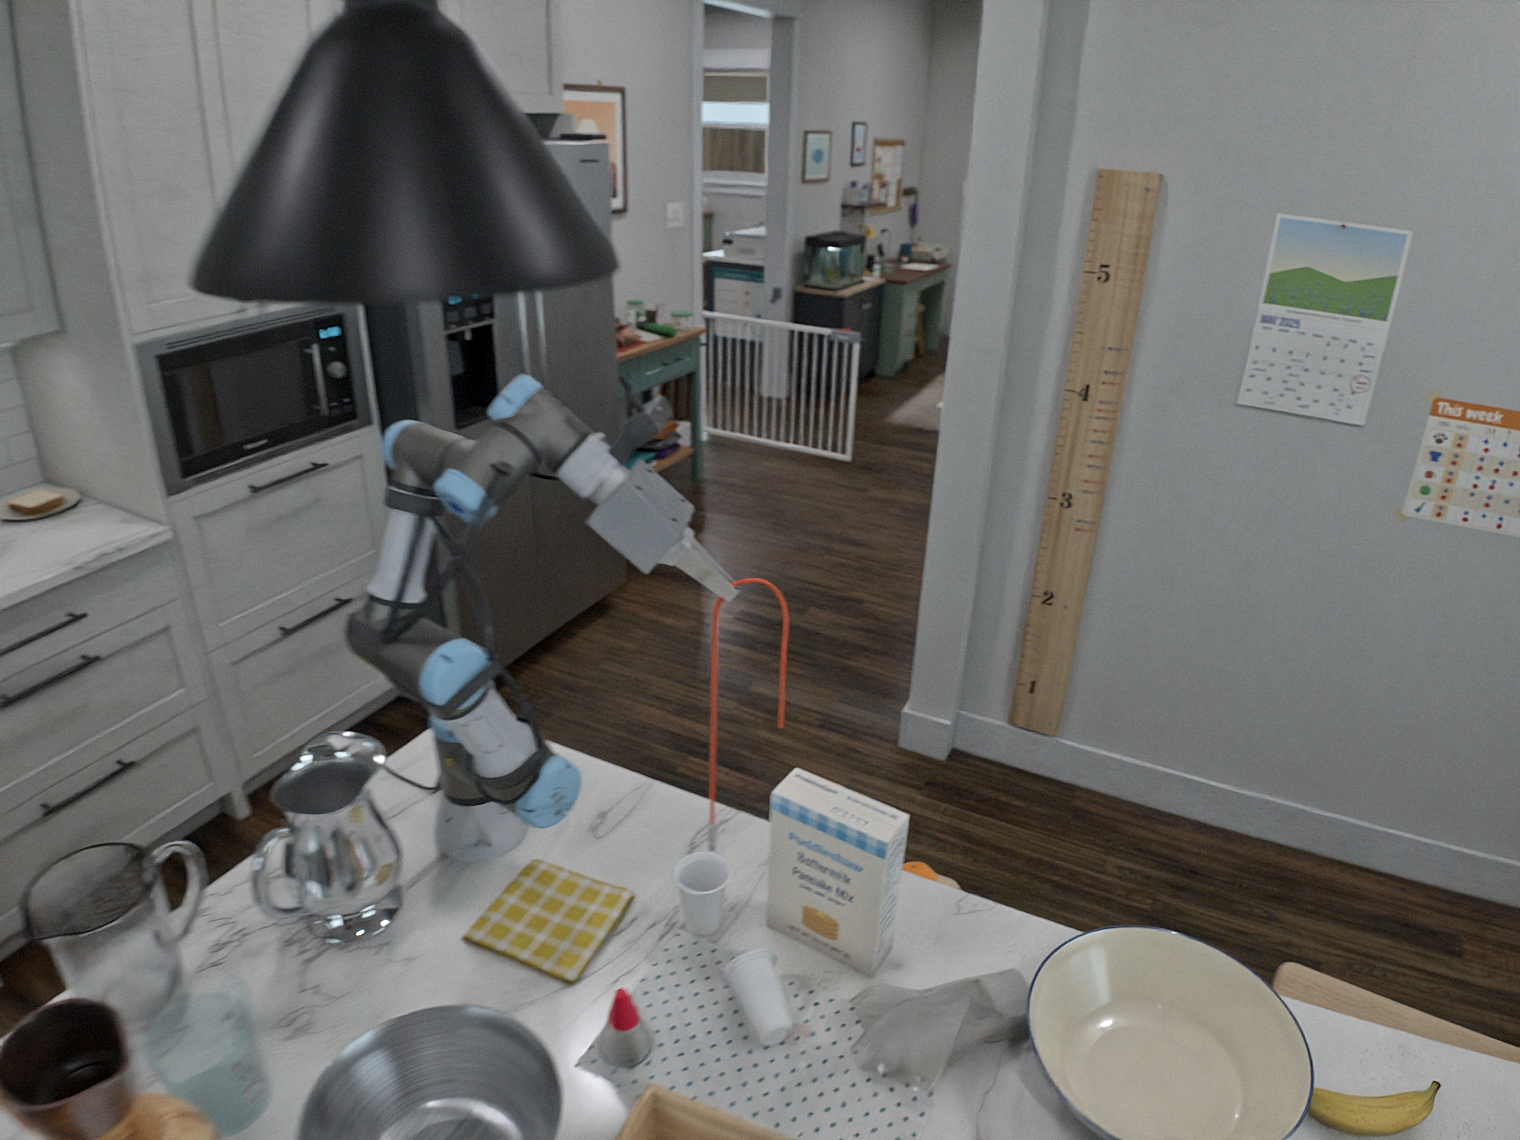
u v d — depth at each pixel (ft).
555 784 3.701
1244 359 7.298
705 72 29.334
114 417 6.884
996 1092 3.137
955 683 9.293
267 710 8.401
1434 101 6.066
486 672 3.224
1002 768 9.562
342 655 9.118
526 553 10.320
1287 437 7.367
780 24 18.591
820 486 16.711
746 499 16.001
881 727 10.127
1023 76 6.992
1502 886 7.787
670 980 3.528
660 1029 3.326
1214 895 7.997
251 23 6.742
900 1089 3.140
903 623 12.251
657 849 4.175
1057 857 8.405
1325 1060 3.232
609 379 11.036
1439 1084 3.008
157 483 6.952
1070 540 8.431
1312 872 8.256
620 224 14.937
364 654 3.315
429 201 1.659
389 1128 2.821
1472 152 6.075
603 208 10.226
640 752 9.564
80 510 7.281
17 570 6.274
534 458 3.197
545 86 9.929
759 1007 3.263
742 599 12.679
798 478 17.038
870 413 21.018
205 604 7.564
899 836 3.386
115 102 5.950
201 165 6.695
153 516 7.128
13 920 6.389
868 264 24.564
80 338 6.727
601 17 13.331
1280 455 7.441
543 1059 2.843
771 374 21.689
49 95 5.884
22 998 6.270
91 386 6.889
